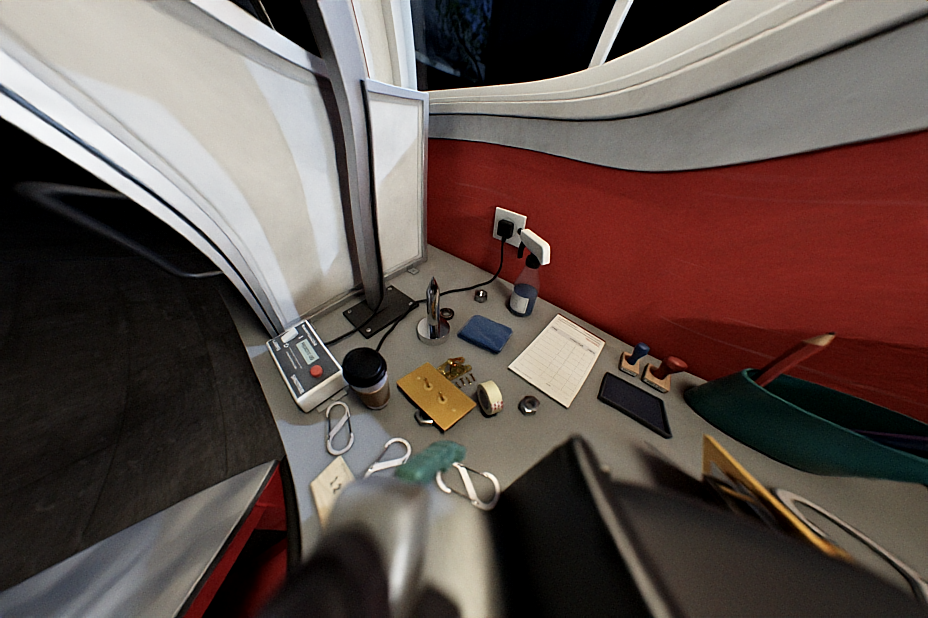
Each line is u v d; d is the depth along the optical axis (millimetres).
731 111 300
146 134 277
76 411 1136
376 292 512
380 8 650
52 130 258
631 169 356
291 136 336
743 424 346
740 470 240
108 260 2054
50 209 272
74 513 909
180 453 965
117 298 1688
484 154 550
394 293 599
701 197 337
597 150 375
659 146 330
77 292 1731
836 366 364
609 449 319
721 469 263
